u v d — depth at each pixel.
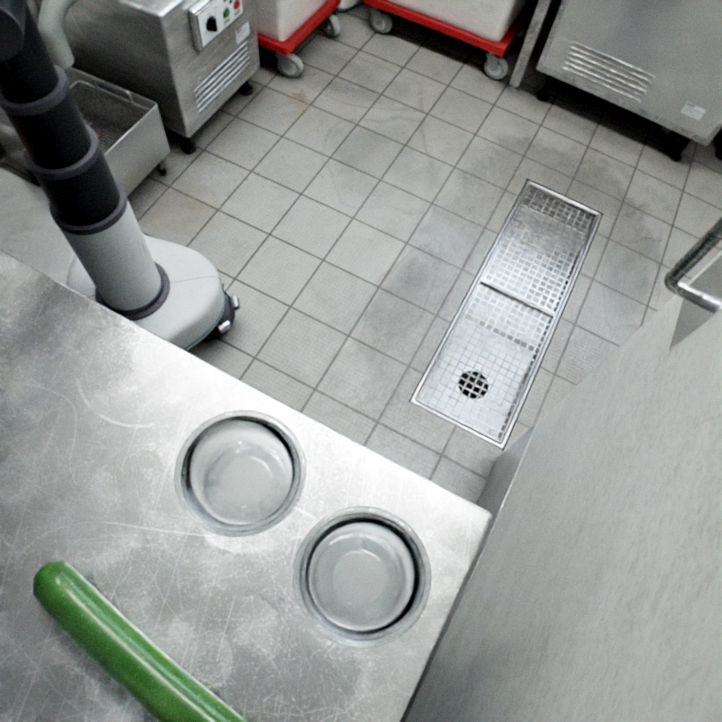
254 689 0.535
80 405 0.642
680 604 0.415
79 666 0.530
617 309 1.836
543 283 1.995
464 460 1.582
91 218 1.085
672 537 0.479
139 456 0.623
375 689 0.543
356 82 2.197
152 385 0.659
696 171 2.149
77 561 0.571
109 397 0.649
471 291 1.822
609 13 1.789
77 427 0.631
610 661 0.469
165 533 0.591
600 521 0.654
